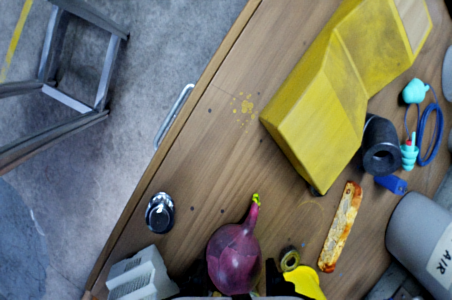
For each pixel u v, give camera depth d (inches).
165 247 10.67
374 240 12.68
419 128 10.71
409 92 9.19
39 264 48.99
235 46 8.58
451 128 11.36
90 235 48.50
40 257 48.45
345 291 13.62
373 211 11.95
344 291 13.60
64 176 43.93
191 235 10.66
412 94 9.11
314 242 11.84
